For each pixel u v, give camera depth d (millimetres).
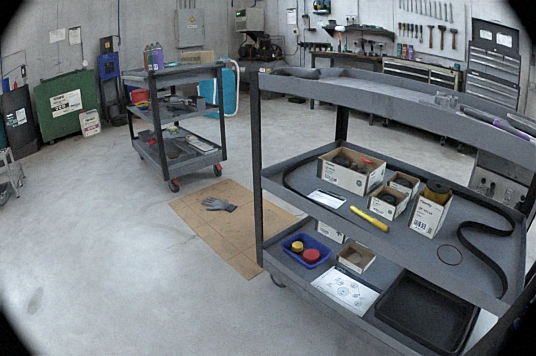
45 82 2638
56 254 1172
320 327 904
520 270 404
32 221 1419
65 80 2827
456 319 630
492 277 431
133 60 4036
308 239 1074
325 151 1106
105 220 1516
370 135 2900
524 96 1821
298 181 899
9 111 2335
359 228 608
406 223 668
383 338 631
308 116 3580
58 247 1229
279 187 801
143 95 3703
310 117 3534
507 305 313
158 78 1480
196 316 955
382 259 963
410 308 726
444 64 2588
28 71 2742
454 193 780
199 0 4335
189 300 1029
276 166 938
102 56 3308
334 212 699
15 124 2468
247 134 2924
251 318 957
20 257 1073
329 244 1069
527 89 1740
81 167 2264
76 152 2656
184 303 1012
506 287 370
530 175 872
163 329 877
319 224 1125
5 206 1549
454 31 2239
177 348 804
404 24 2745
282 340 859
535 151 247
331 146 1124
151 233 1431
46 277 998
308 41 4133
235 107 3712
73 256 1185
